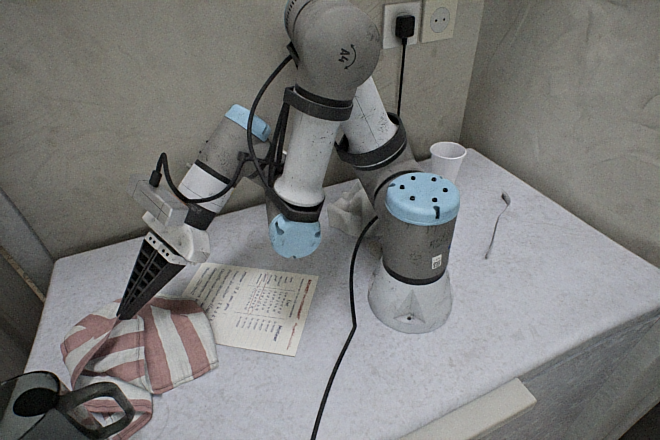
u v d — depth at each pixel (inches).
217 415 18.16
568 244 26.57
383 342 20.99
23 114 24.60
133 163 29.07
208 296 23.88
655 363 29.10
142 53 25.30
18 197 27.17
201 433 17.53
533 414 26.61
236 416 18.10
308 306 22.98
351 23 12.99
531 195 31.26
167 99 27.52
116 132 27.36
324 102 14.54
